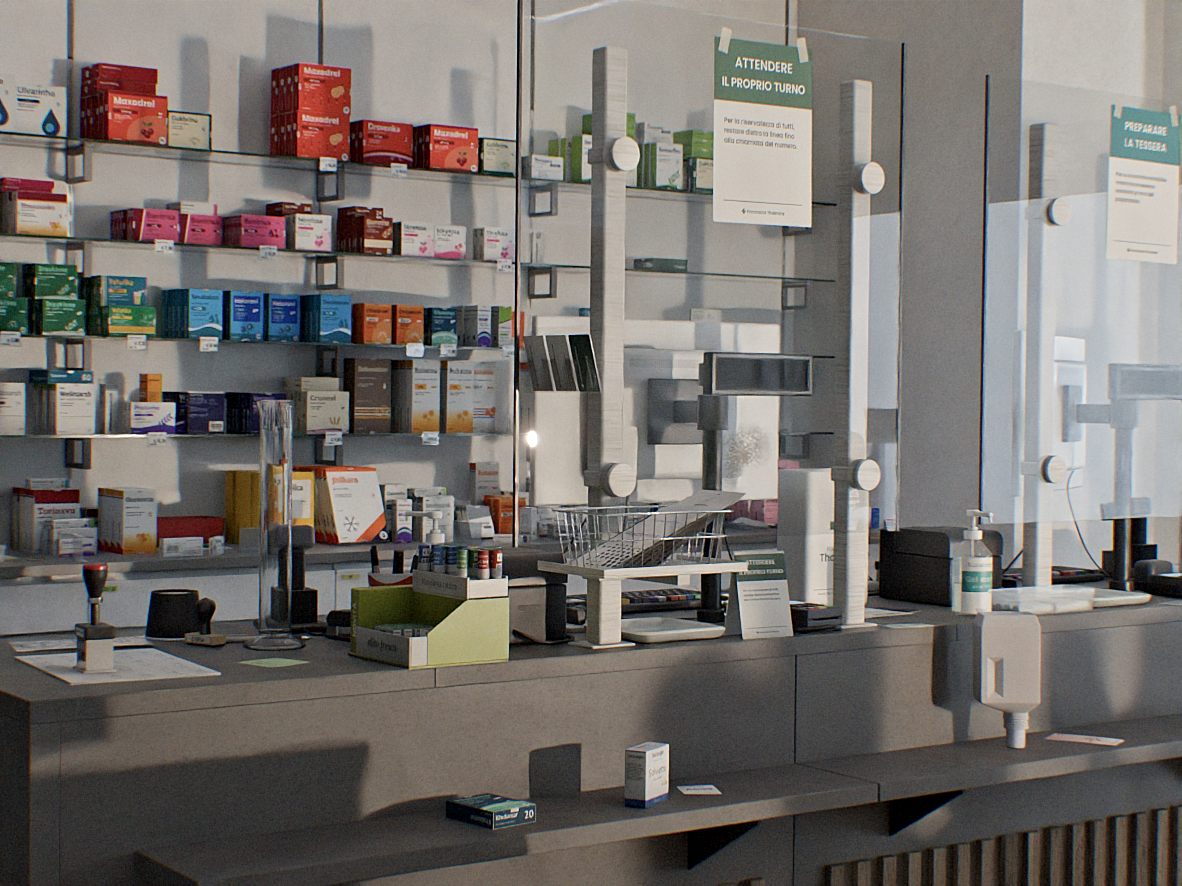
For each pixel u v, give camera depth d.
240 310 5.020
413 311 5.312
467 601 2.895
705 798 2.985
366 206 5.464
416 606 3.016
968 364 5.751
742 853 3.221
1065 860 3.675
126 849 2.607
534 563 3.136
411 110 5.539
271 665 2.864
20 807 2.556
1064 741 3.518
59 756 2.550
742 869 3.222
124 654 2.954
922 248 5.901
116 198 5.046
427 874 2.876
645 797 2.909
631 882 3.091
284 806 2.739
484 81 5.675
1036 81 5.614
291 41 5.319
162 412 4.906
